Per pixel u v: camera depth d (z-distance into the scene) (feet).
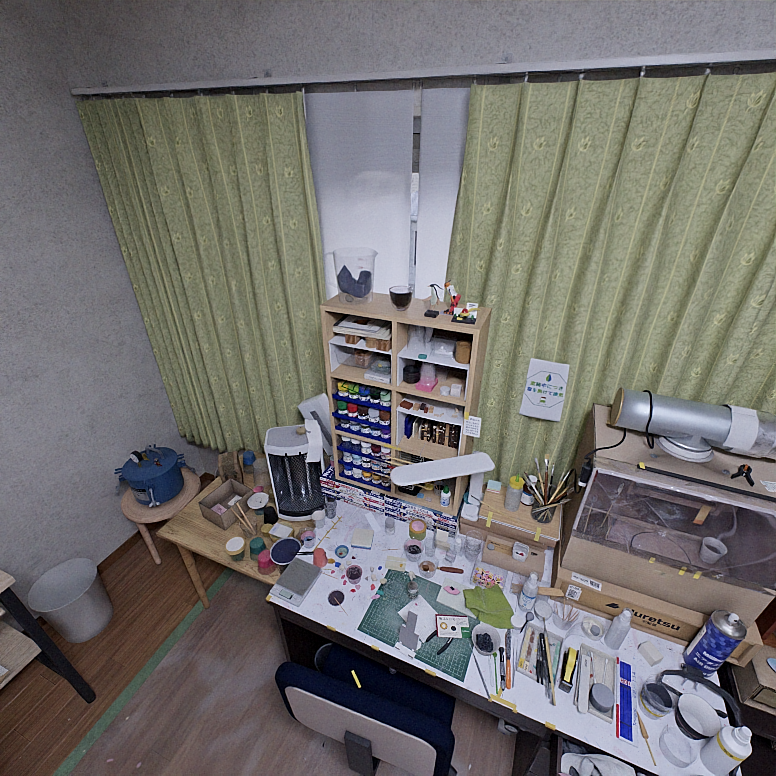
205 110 4.360
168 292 5.723
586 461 3.622
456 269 4.067
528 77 3.187
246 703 5.124
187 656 5.588
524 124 3.362
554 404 4.328
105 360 6.009
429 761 3.010
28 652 4.896
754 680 3.359
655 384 3.886
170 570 6.700
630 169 3.262
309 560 4.258
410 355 3.676
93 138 5.063
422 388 3.769
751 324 3.320
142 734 4.856
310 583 3.970
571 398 4.233
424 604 3.848
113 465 6.468
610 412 3.815
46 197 4.935
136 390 6.577
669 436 3.292
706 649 3.205
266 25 3.950
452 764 4.627
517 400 4.447
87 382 5.831
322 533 4.550
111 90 4.635
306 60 3.963
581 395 4.348
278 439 4.823
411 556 4.167
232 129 4.244
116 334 6.083
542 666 3.400
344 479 4.795
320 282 4.754
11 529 5.310
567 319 3.986
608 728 3.048
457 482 4.129
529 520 4.175
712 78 2.833
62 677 5.368
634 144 3.170
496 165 3.620
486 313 3.556
